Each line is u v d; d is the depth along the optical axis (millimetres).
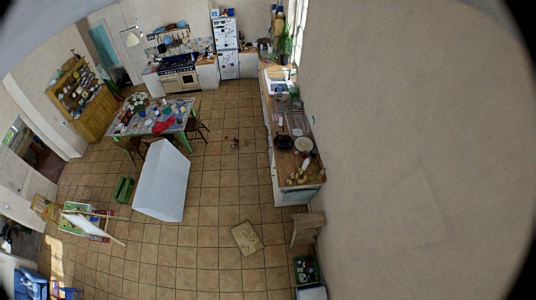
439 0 342
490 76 245
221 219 2629
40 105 1897
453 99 451
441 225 514
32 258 1484
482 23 193
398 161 859
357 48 1120
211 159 3295
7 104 1158
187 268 2148
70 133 2881
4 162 1115
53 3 232
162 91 4354
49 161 3168
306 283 2040
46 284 1230
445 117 510
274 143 2340
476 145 359
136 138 3017
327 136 1926
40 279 1136
